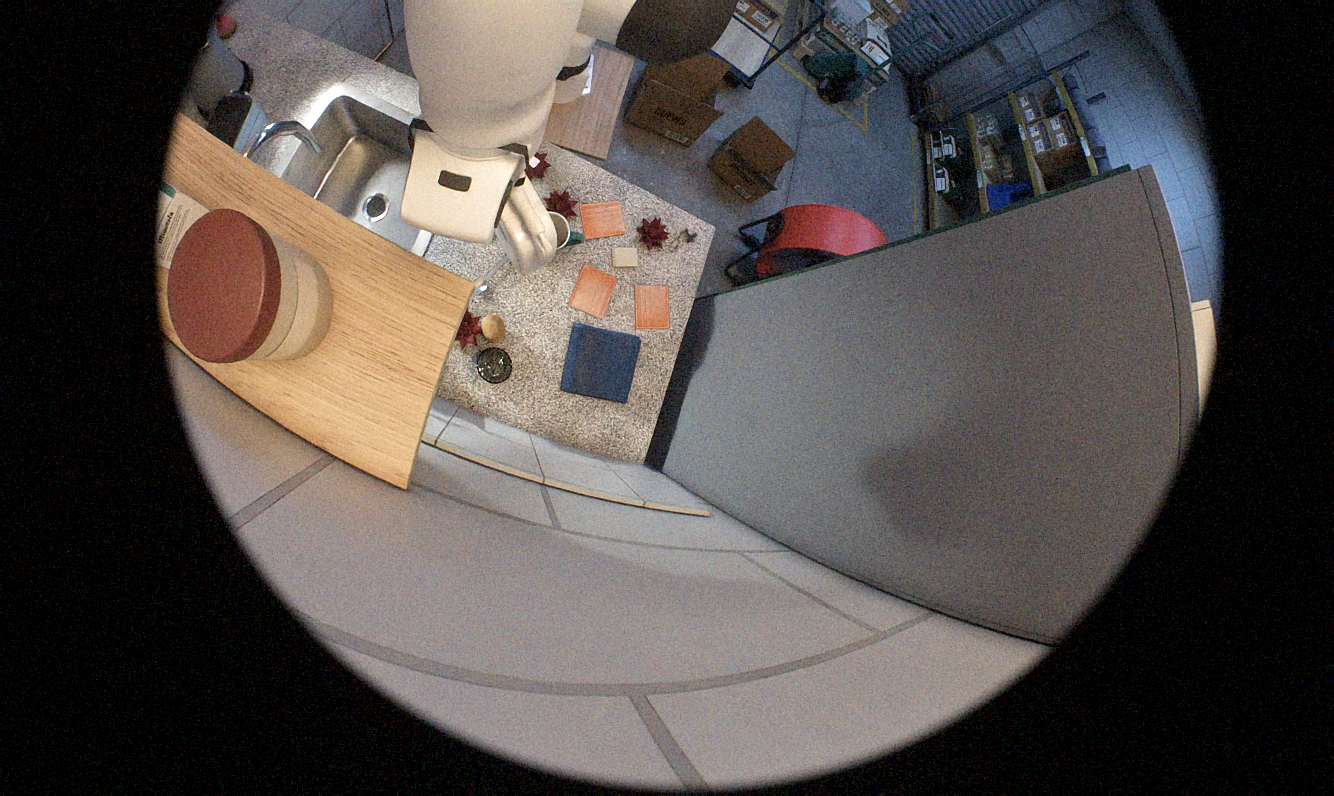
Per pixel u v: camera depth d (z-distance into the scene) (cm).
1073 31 232.9
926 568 26.0
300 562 8.6
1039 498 20.5
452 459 37.0
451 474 32.4
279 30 51.6
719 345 84.7
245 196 19.8
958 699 9.1
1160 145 148.2
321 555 10.2
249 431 14.5
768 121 251.1
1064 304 26.1
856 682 12.9
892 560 29.7
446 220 20.1
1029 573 17.2
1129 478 13.9
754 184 210.6
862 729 8.4
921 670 13.1
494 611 14.2
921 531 29.1
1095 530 14.3
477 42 11.8
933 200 318.0
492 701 7.4
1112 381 18.9
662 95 174.1
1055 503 18.9
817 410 51.7
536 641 13.0
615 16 19.1
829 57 268.1
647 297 87.4
